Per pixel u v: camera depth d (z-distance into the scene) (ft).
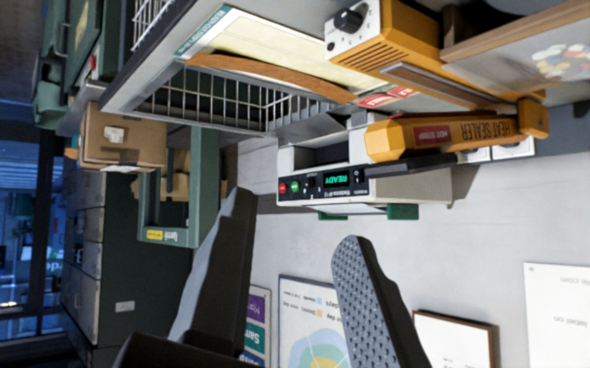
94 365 6.234
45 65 5.108
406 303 3.499
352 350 0.482
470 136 1.568
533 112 1.810
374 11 1.235
